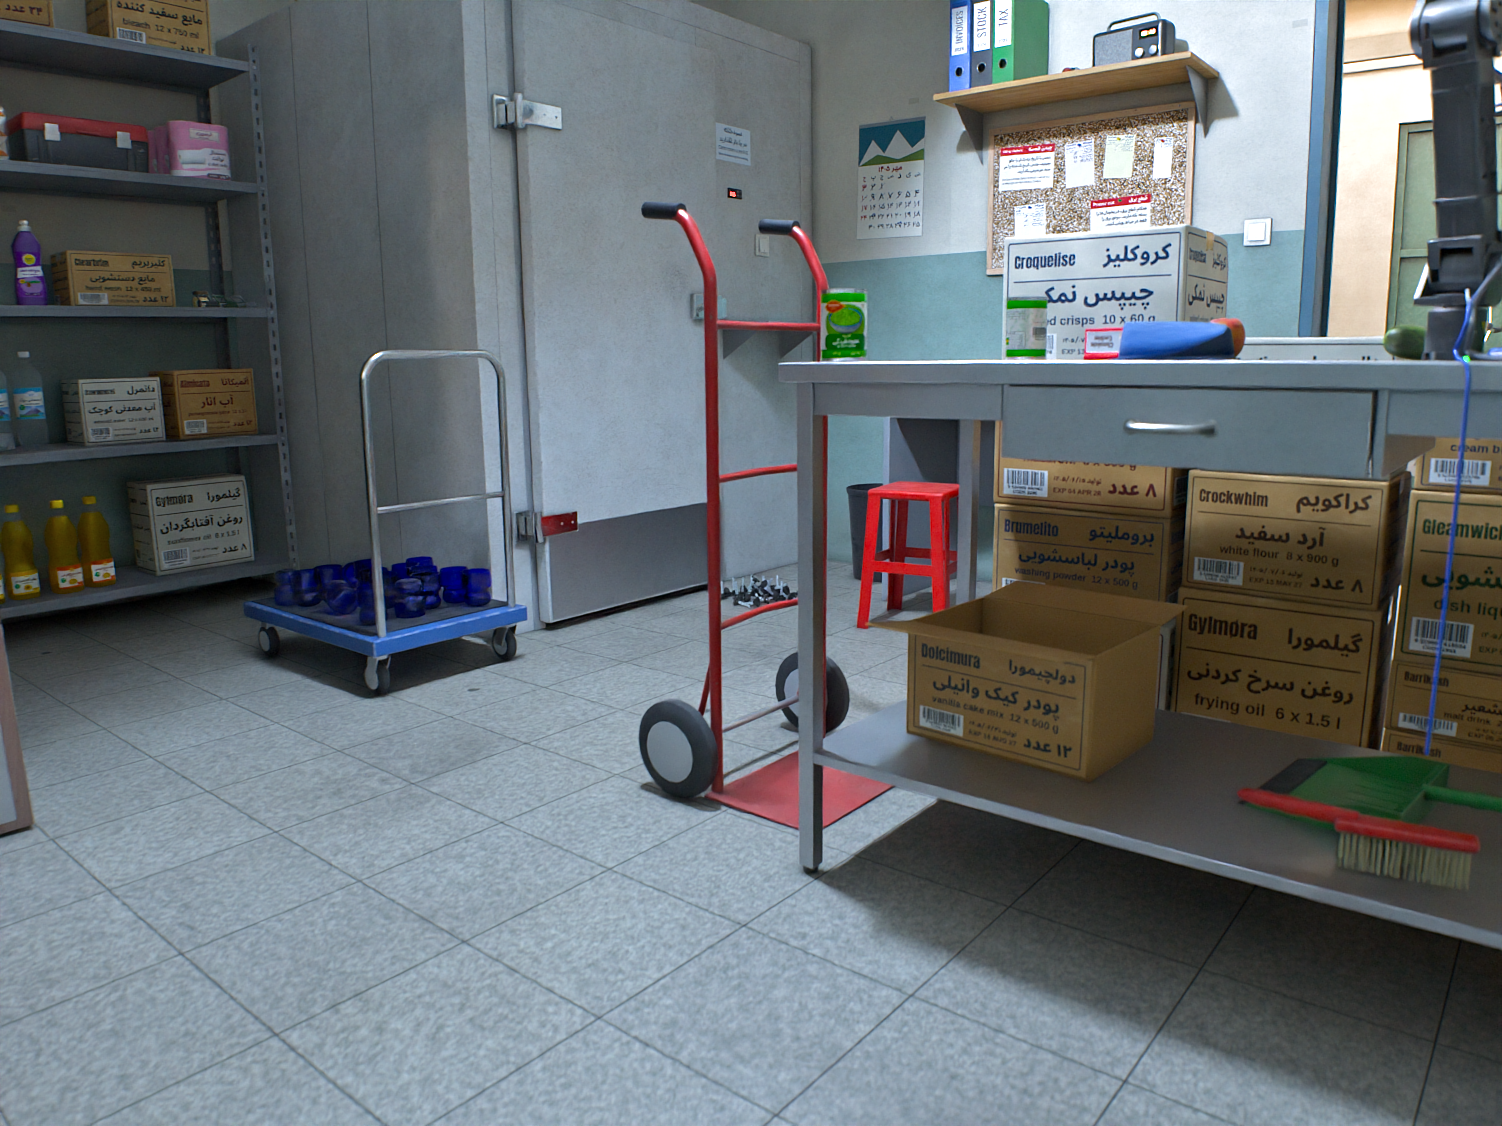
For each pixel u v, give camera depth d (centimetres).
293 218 368.0
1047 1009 137.3
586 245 330.6
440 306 319.7
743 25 384.5
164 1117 117.0
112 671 297.6
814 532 164.6
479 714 258.8
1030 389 136.2
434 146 309.8
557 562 336.1
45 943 153.5
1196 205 335.0
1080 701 155.8
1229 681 190.2
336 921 161.4
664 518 372.4
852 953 151.8
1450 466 162.8
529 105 305.7
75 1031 132.5
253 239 389.1
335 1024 135.4
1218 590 189.6
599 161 330.6
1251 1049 127.4
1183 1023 133.2
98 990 141.8
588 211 329.6
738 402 406.7
